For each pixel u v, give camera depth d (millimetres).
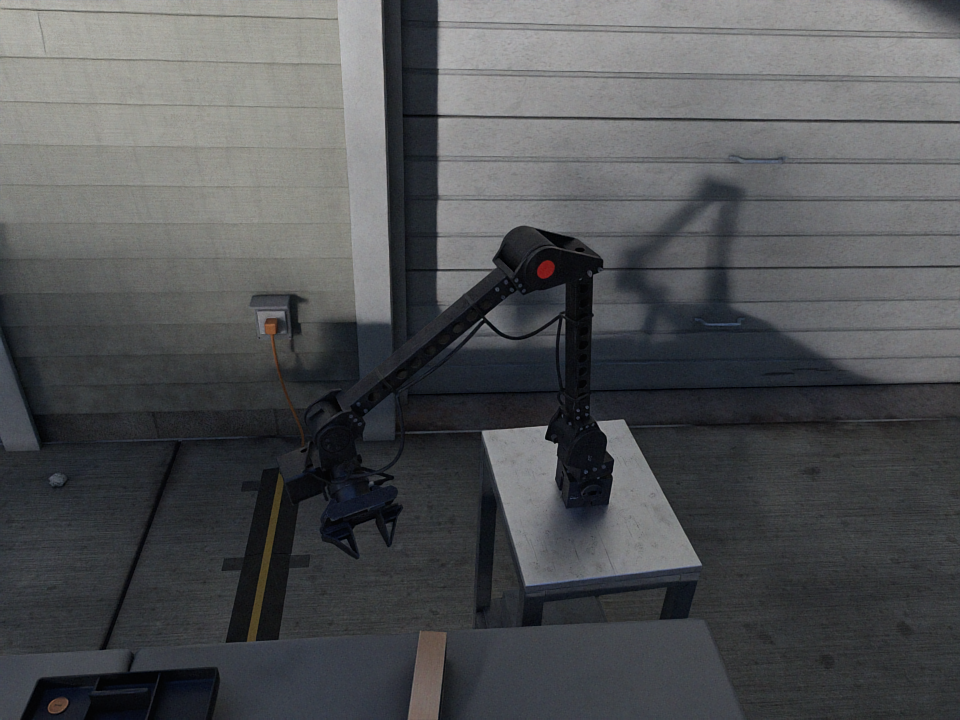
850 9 2365
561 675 1175
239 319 2487
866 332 3035
